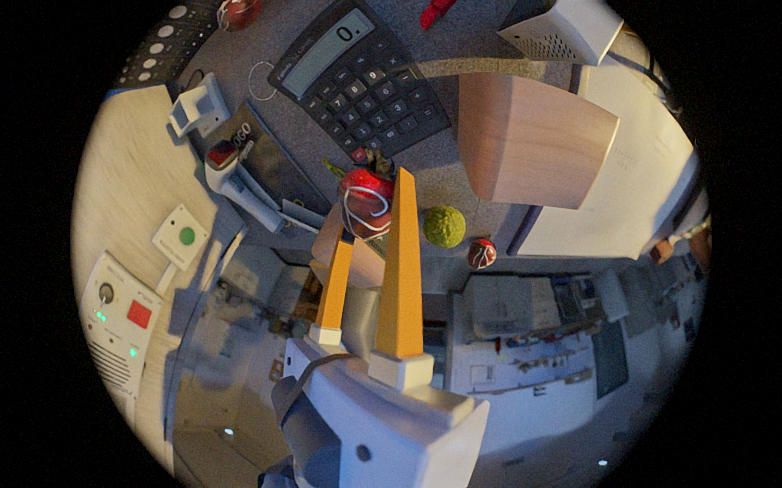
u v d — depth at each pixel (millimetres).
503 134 71
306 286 2430
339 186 101
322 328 99
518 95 53
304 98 131
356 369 63
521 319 1595
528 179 86
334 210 232
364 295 676
